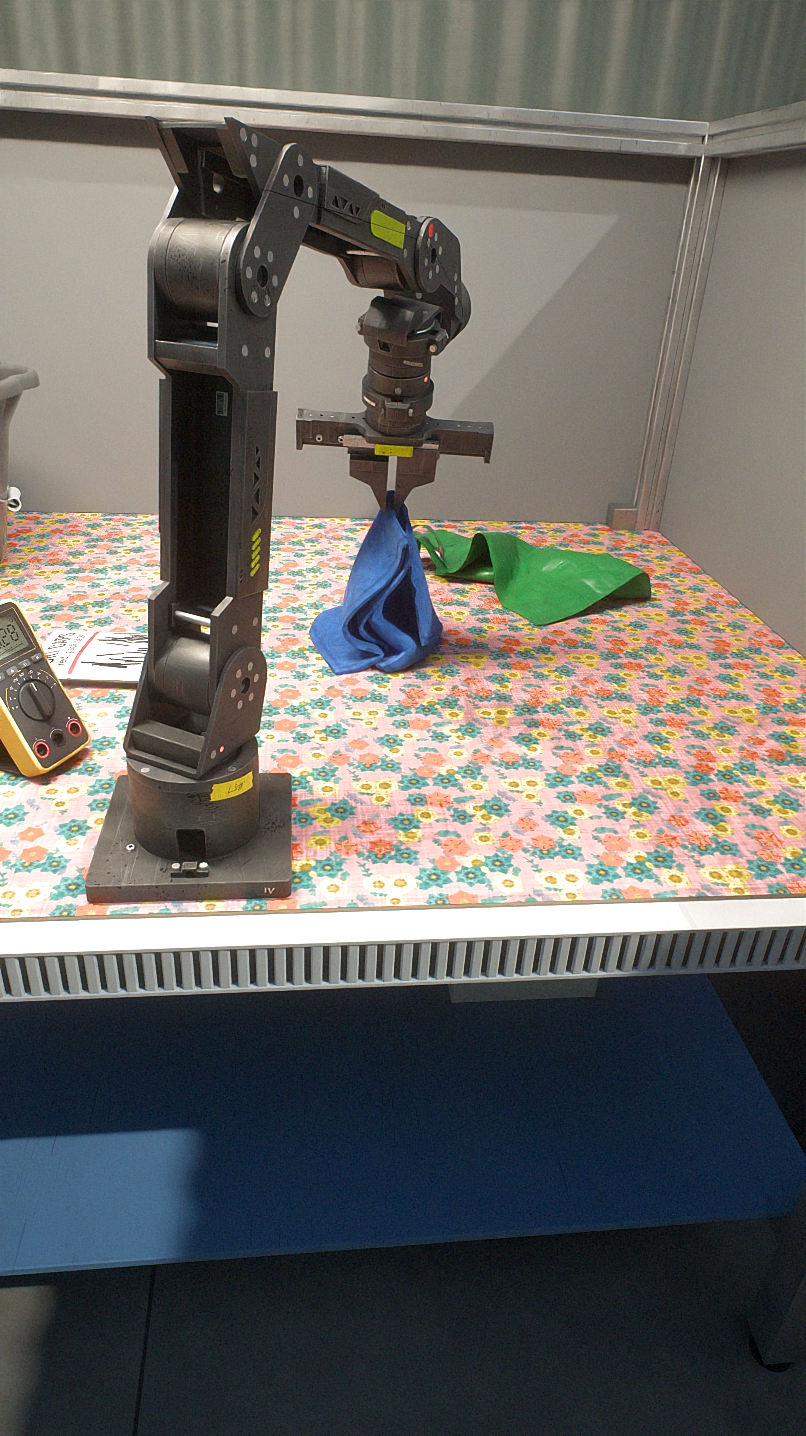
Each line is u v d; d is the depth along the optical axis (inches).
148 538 52.03
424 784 30.69
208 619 24.36
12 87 44.20
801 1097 55.27
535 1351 41.95
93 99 44.52
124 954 23.44
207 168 21.69
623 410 56.18
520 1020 47.41
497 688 37.40
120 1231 36.54
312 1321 42.59
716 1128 42.26
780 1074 56.72
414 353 30.17
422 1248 45.90
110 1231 36.52
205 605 25.53
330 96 45.46
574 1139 41.35
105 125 46.34
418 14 48.40
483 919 25.03
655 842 28.44
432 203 49.60
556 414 55.86
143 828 25.43
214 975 24.28
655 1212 38.45
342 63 49.43
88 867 25.92
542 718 35.30
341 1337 42.05
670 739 34.35
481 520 58.64
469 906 25.46
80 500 55.31
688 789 31.29
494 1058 45.15
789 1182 40.02
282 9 48.02
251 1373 40.55
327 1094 42.78
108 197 47.86
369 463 33.77
